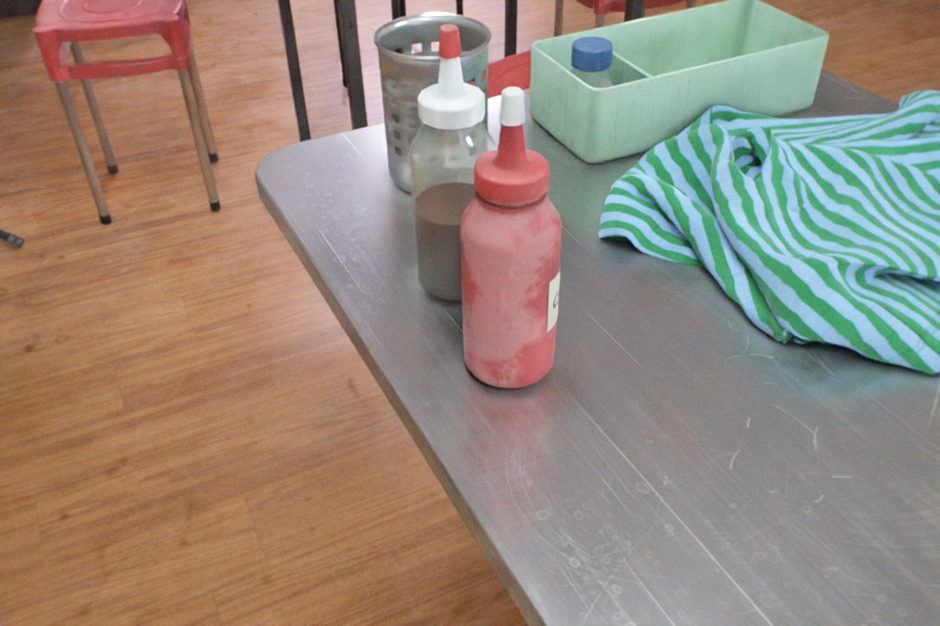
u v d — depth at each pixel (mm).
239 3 3326
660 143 799
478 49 707
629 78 833
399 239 728
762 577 469
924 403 569
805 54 851
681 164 771
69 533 1424
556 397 577
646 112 806
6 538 1419
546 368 582
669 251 699
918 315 599
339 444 1562
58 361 1750
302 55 2939
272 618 1296
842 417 560
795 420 559
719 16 937
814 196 720
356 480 1496
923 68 2767
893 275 641
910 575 470
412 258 706
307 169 822
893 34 2984
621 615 453
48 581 1354
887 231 658
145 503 1468
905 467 528
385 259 705
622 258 701
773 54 834
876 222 670
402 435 1576
